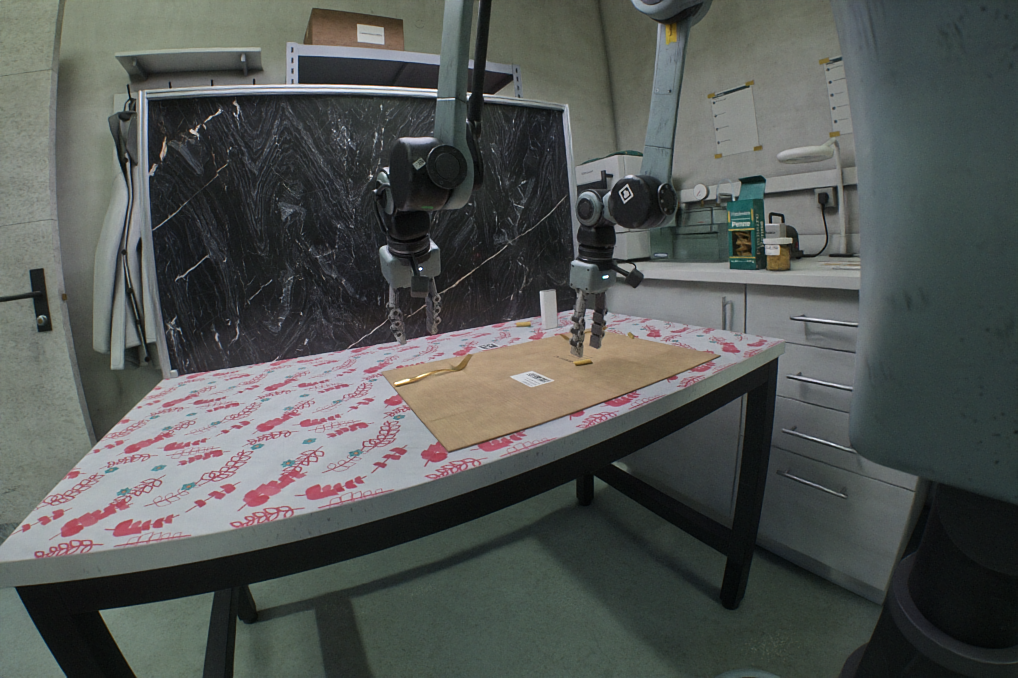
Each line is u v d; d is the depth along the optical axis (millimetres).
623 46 2055
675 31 519
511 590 1063
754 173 1537
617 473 1281
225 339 937
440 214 1184
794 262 1144
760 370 754
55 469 939
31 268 904
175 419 606
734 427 1088
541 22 1963
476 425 554
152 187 834
